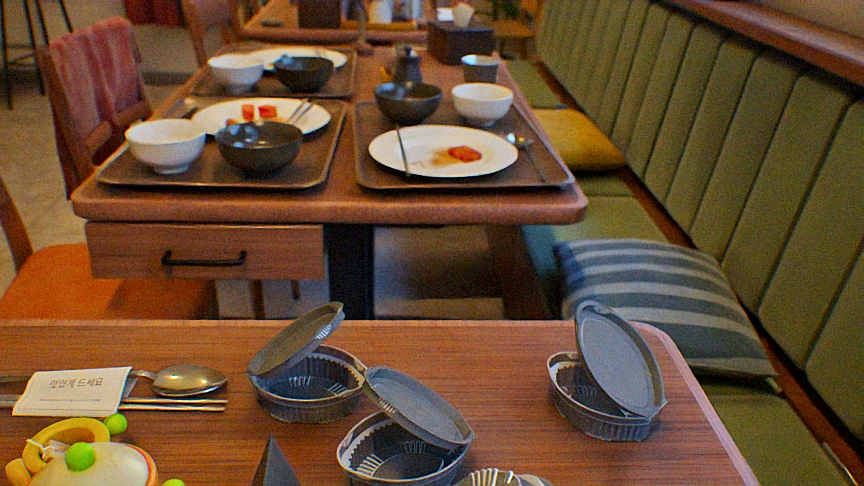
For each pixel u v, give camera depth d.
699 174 1.420
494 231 2.136
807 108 1.106
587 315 0.560
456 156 1.068
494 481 0.411
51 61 1.386
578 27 2.424
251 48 1.678
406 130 1.146
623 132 1.866
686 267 1.169
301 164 1.044
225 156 0.960
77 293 1.215
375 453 0.524
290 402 0.535
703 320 1.052
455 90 1.251
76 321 0.667
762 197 1.190
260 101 1.266
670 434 0.557
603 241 1.279
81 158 1.482
